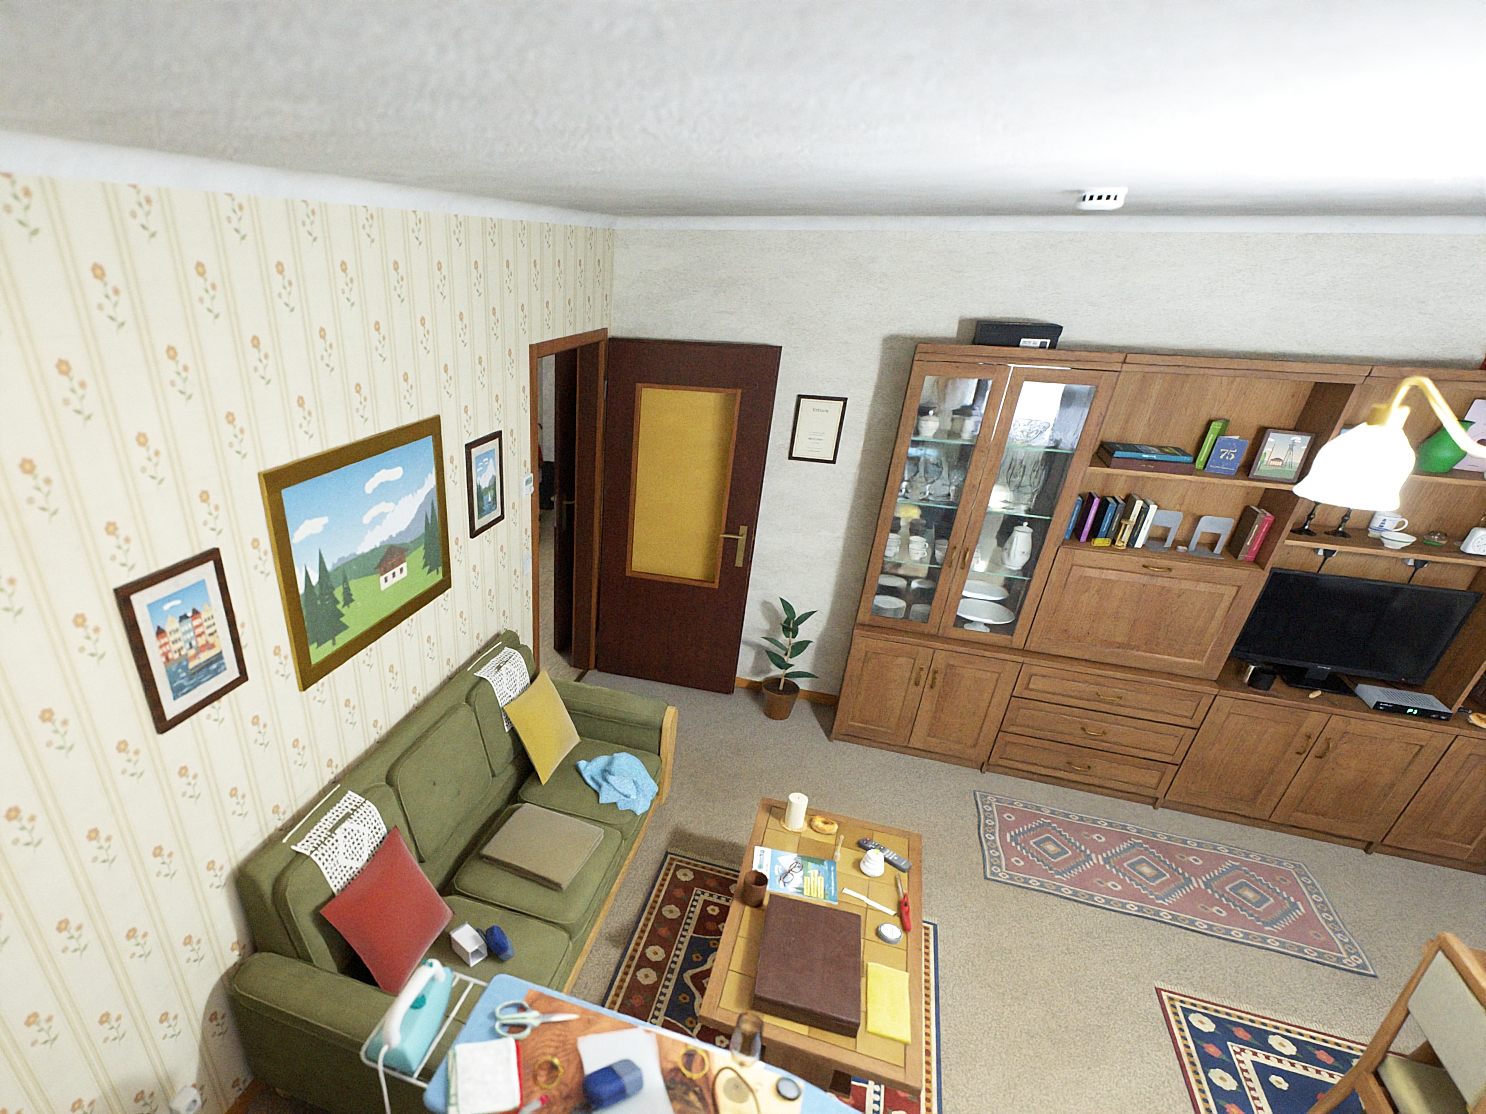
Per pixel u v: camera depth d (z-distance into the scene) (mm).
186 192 1643
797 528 4328
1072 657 3747
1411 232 2937
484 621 3432
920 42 671
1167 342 3356
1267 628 3514
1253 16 585
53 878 1675
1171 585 3452
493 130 1193
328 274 2089
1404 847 3520
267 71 816
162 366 1673
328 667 2407
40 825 1621
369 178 2022
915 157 1440
